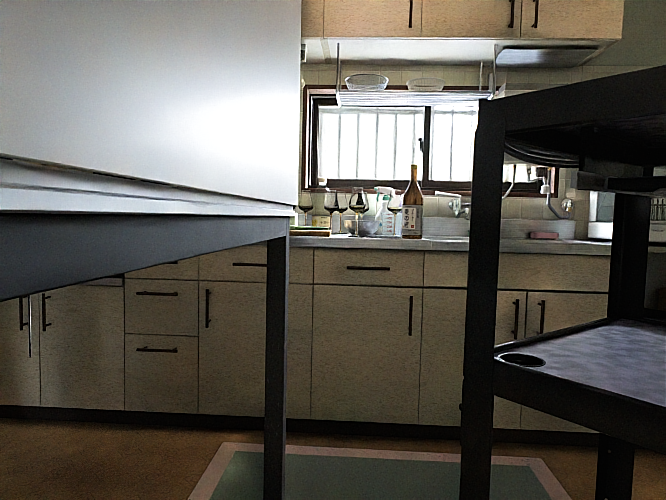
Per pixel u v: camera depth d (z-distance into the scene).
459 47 2.052
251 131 0.637
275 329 1.055
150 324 1.891
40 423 1.973
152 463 1.681
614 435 0.571
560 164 0.880
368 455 1.758
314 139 2.482
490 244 0.694
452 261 1.809
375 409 1.863
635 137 0.902
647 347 0.826
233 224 0.621
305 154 2.352
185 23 0.400
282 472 1.080
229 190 0.542
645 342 0.861
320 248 1.834
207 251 0.521
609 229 2.035
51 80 0.233
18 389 1.940
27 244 0.243
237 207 0.600
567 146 0.884
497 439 1.904
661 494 1.565
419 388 1.849
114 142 0.293
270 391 1.065
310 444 1.849
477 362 0.716
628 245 1.069
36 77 0.223
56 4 0.235
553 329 1.805
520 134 0.784
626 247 1.072
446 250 1.796
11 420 1.994
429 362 1.839
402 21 1.955
